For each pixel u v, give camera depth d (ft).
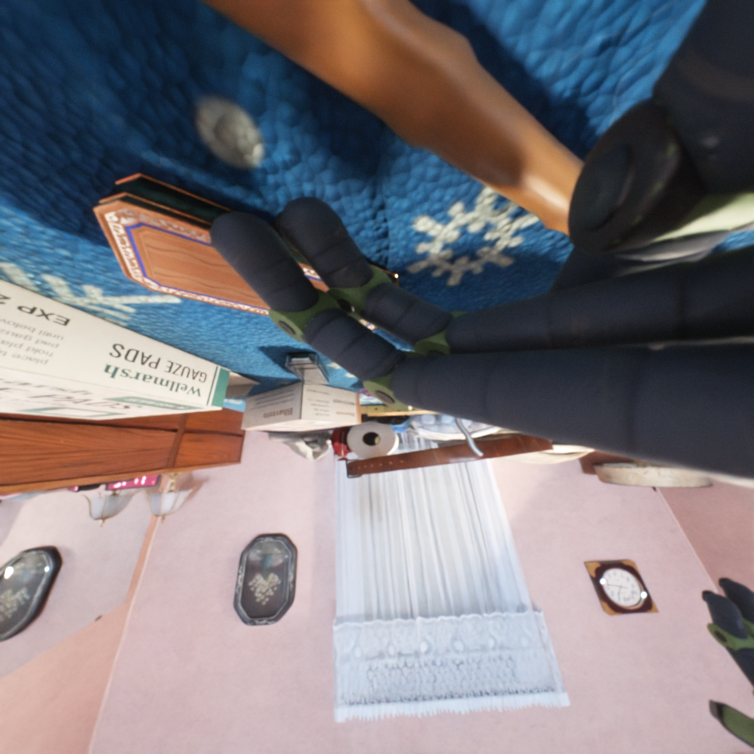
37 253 0.260
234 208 0.222
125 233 0.195
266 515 5.063
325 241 0.173
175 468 3.628
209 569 4.645
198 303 0.360
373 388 0.210
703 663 4.003
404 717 3.758
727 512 4.197
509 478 5.360
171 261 0.226
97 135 0.168
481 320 0.169
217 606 4.391
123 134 0.168
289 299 0.187
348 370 0.209
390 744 3.636
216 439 4.559
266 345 0.517
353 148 0.182
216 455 4.522
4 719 2.872
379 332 0.482
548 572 4.580
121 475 2.803
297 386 0.774
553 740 3.640
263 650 4.119
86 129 0.164
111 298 0.338
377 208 0.229
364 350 0.195
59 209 0.215
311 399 0.772
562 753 3.583
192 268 0.236
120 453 2.830
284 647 4.134
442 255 0.291
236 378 0.688
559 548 4.754
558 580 4.523
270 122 0.165
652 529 4.889
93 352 0.361
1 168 0.184
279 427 0.899
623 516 5.000
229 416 5.041
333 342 0.197
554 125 0.175
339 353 0.201
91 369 0.356
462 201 0.227
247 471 5.475
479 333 0.168
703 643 4.114
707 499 4.440
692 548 4.709
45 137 0.167
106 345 0.378
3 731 2.857
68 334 0.338
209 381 0.561
